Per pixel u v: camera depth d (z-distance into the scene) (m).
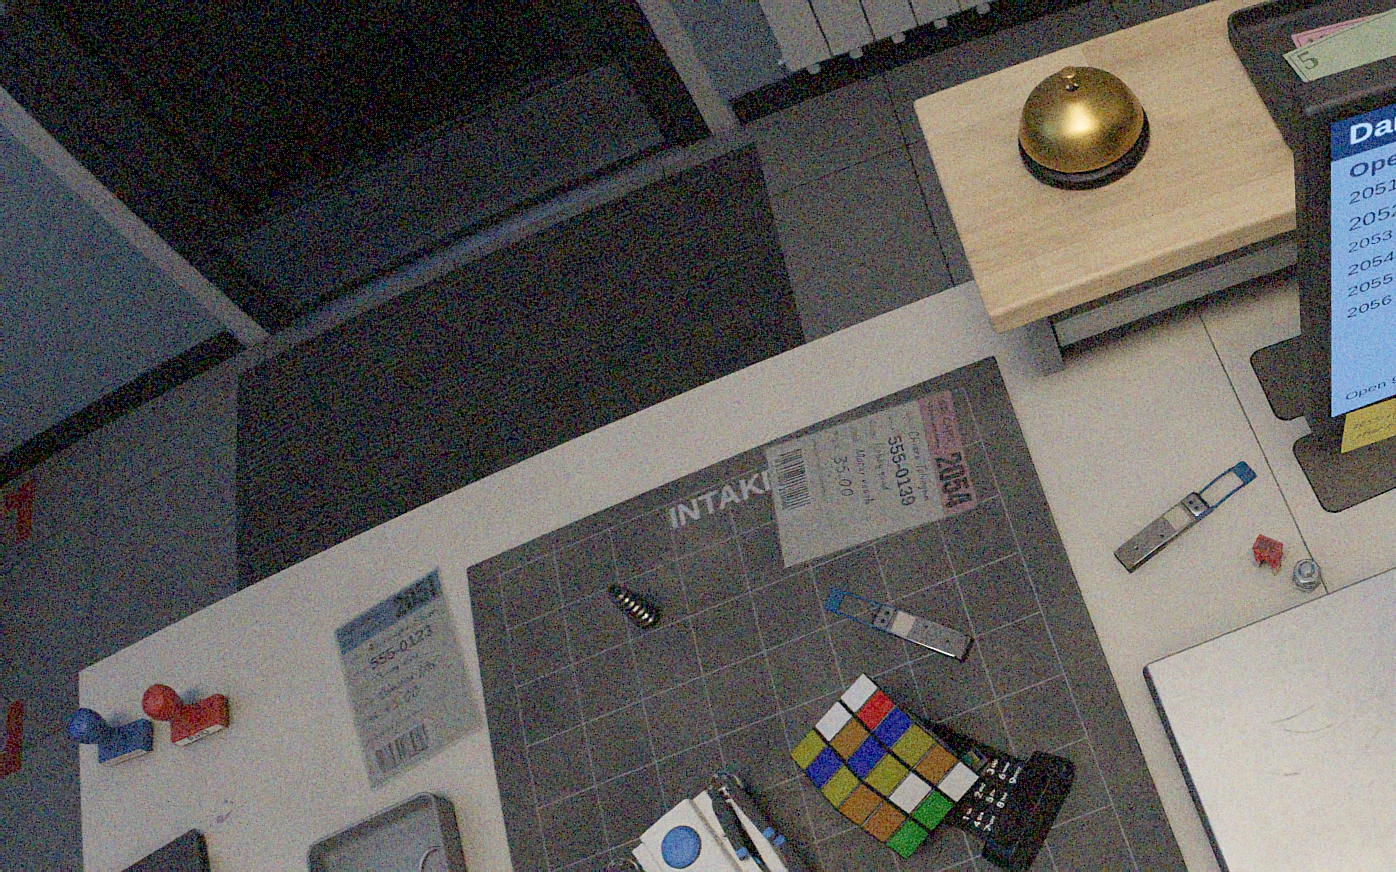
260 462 2.059
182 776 0.881
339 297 2.199
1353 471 0.955
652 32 2.047
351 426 2.079
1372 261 0.682
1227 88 0.865
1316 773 0.829
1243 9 0.865
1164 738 0.882
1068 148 0.804
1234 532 0.939
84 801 0.872
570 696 0.898
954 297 1.026
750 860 0.806
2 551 2.018
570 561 0.941
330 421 2.085
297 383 2.124
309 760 0.885
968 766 0.813
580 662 0.908
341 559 0.952
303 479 2.040
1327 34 0.872
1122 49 0.882
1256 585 0.923
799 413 0.989
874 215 2.210
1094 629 0.910
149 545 2.007
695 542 0.944
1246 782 0.828
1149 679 0.865
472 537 0.956
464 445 2.053
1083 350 1.002
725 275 2.166
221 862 0.853
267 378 2.132
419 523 0.963
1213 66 0.873
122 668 0.919
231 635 0.928
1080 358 1.000
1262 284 1.022
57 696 1.893
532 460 0.981
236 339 2.139
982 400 0.983
